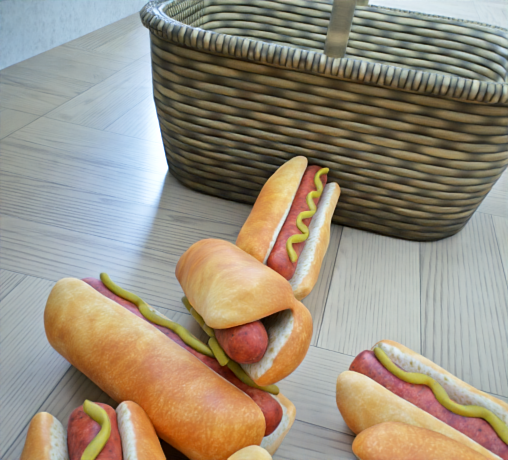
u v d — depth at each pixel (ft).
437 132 1.631
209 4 2.220
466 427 1.049
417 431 0.906
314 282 1.431
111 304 1.122
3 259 1.511
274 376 0.968
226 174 1.859
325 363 1.342
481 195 1.788
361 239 1.831
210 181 1.890
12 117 2.246
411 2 5.580
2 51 2.638
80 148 2.107
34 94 2.468
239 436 0.953
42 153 2.033
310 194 1.607
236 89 1.694
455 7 5.612
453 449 0.885
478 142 1.633
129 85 2.725
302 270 1.444
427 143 1.652
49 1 2.906
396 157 1.691
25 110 2.318
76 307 1.124
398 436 0.890
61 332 1.118
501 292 1.685
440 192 1.730
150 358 1.032
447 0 5.896
